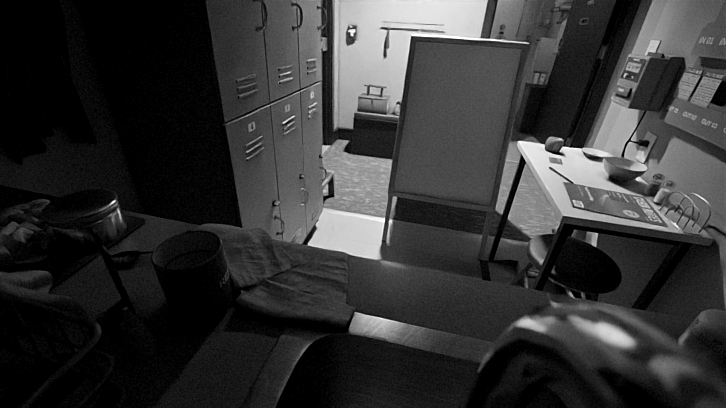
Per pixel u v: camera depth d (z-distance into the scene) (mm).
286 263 511
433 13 2956
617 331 57
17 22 736
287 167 1491
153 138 1079
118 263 496
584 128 3103
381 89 3088
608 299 1389
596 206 1045
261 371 353
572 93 3299
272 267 501
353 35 3186
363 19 3120
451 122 1858
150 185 1192
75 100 868
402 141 1939
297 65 1417
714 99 991
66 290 442
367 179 2874
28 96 763
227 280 417
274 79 1239
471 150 1857
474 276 1828
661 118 1187
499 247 2081
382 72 3322
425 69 1844
